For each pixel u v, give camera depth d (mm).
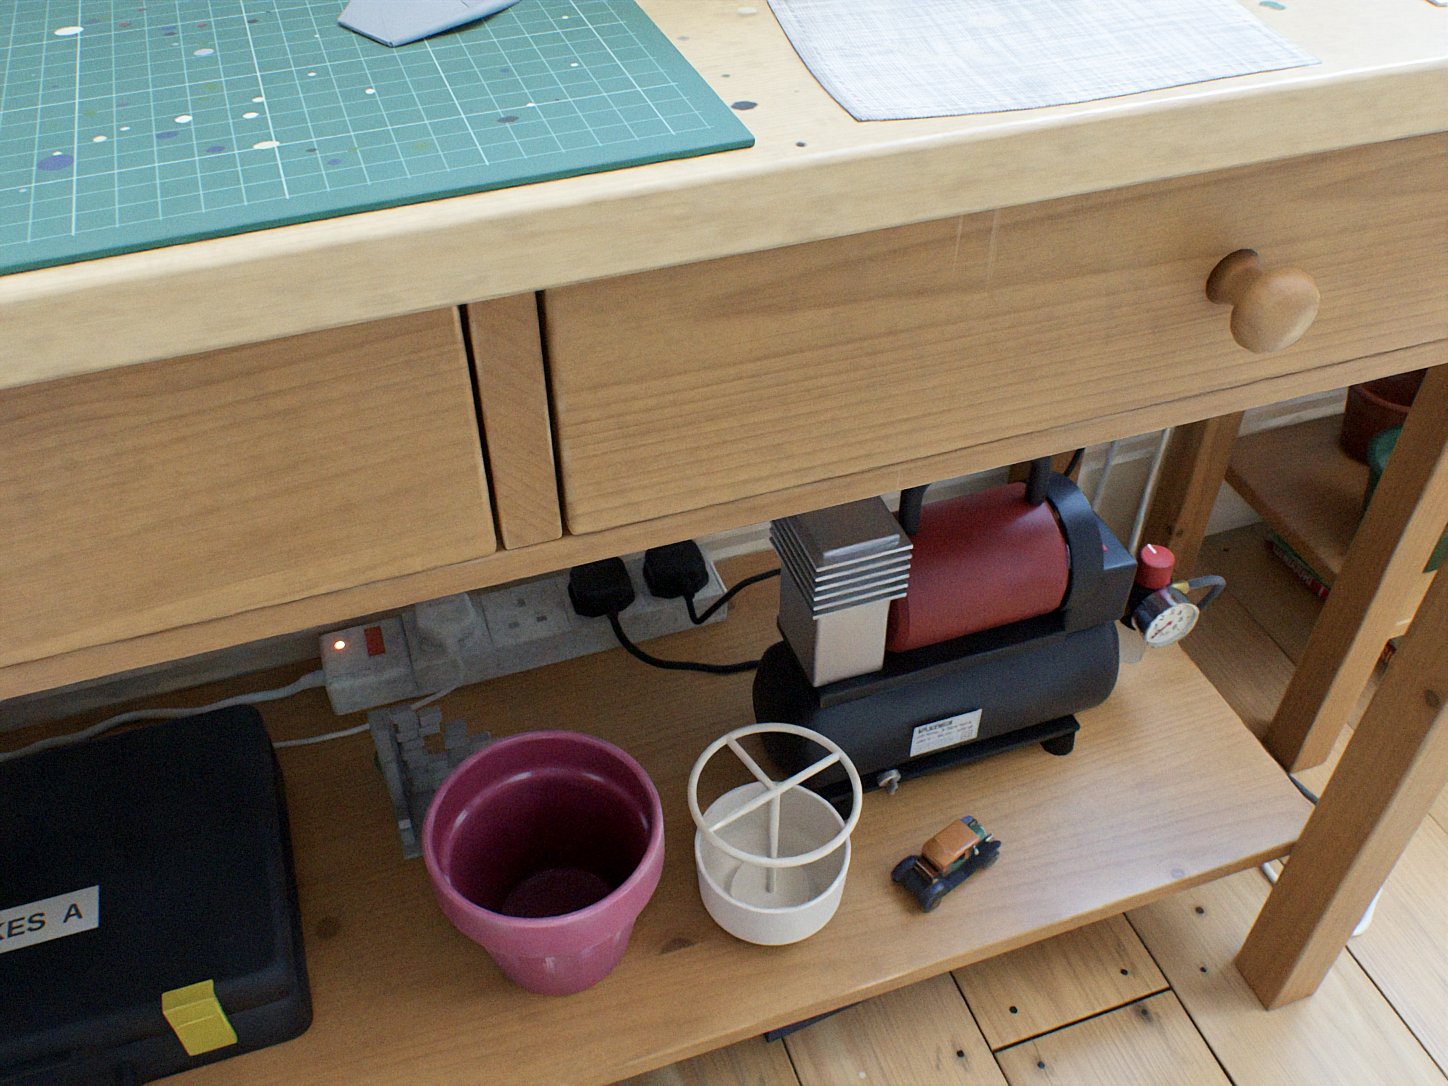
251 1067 780
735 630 1050
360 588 412
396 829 908
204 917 766
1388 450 1073
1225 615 1269
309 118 348
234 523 377
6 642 378
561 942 724
